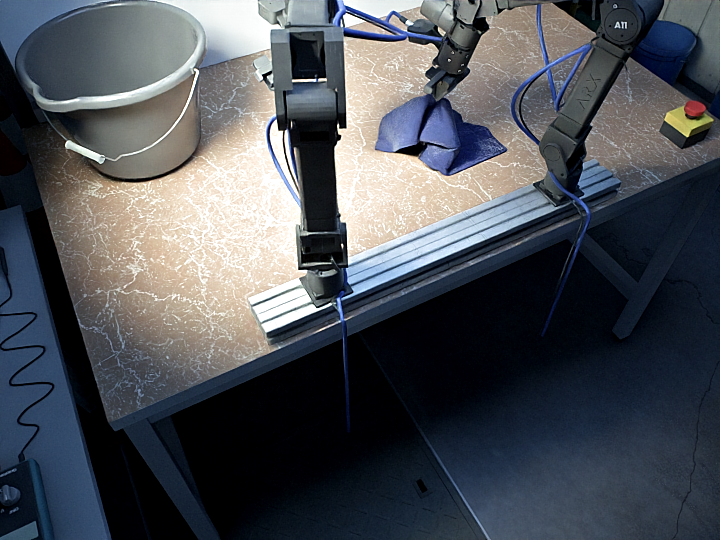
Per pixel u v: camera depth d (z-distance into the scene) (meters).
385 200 1.256
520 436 1.773
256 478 1.699
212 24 1.486
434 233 1.154
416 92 1.485
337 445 1.760
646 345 1.963
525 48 1.604
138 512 1.642
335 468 1.718
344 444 1.762
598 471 1.709
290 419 1.810
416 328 2.005
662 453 1.741
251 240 1.189
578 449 1.749
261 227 1.210
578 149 1.165
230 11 1.485
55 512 0.954
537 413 1.818
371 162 1.328
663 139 1.375
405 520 1.630
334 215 0.920
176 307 1.090
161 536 1.606
